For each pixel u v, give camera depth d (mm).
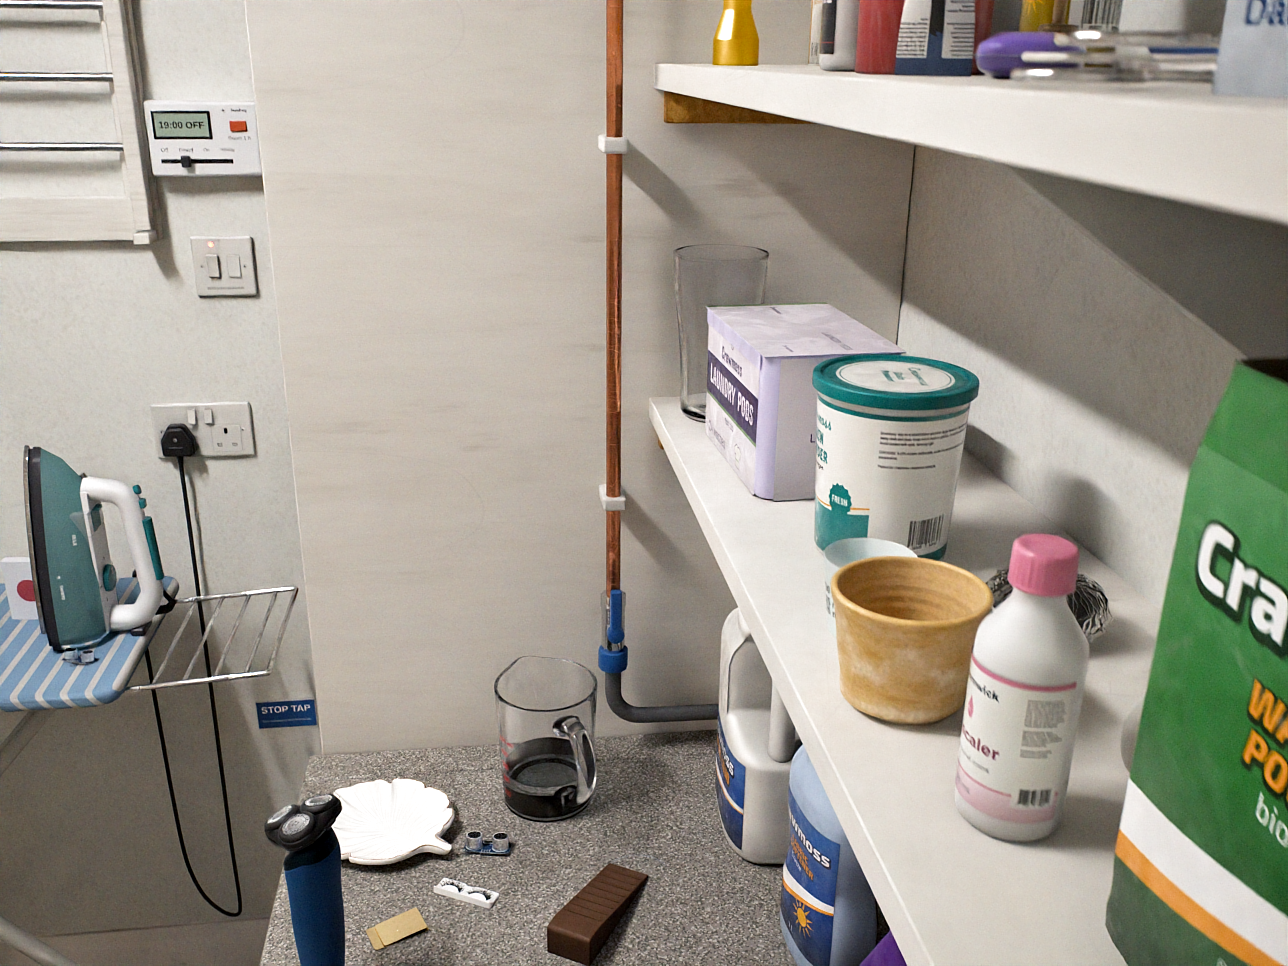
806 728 610
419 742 1274
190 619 1864
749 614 738
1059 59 352
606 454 1145
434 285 1097
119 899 2035
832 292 1152
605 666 1218
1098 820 526
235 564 1840
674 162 1086
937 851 505
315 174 1047
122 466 1759
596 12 1030
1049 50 470
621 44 1006
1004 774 498
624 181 1086
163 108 1556
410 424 1143
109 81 1535
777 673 669
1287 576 341
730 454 966
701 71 829
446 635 1231
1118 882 447
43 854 1982
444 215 1075
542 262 1103
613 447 1136
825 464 772
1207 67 472
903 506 751
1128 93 322
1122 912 445
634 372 1154
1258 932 358
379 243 1076
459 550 1198
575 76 1047
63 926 2039
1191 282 507
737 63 924
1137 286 743
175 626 1864
